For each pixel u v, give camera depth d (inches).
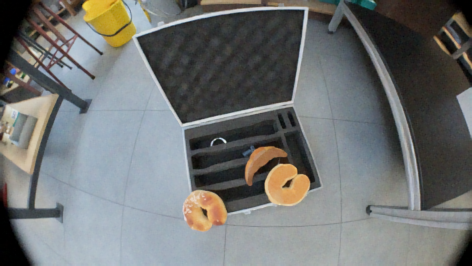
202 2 28.38
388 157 19.06
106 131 20.61
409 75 13.74
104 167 18.52
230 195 17.36
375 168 18.55
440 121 11.40
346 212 16.63
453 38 24.95
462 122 11.51
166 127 20.81
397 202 16.50
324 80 23.89
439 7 13.11
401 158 18.92
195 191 15.06
